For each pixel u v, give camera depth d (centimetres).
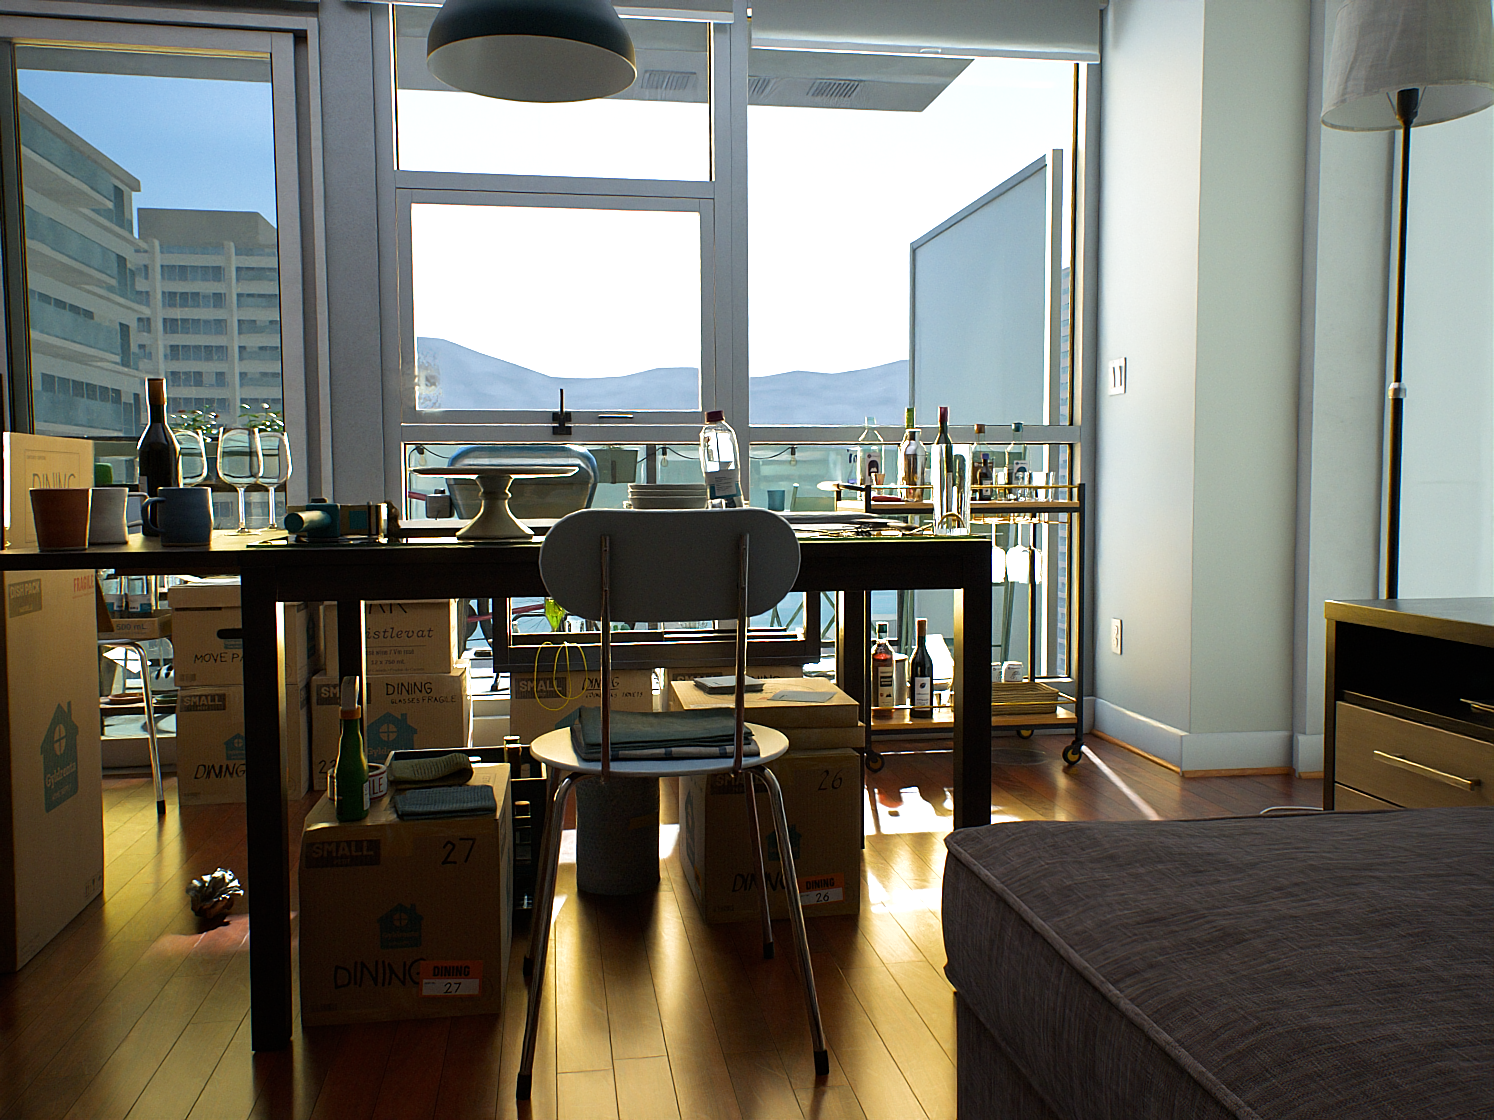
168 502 199.6
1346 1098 78.7
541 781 249.3
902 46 404.1
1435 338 342.0
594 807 264.5
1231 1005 91.0
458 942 205.0
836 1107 175.1
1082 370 427.4
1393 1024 85.9
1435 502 342.3
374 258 387.4
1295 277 366.5
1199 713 369.9
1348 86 257.3
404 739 359.0
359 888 202.2
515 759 264.6
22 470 229.3
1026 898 119.2
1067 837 130.4
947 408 402.9
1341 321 362.0
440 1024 202.6
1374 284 362.9
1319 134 358.2
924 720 378.7
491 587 195.0
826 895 251.0
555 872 182.2
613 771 180.5
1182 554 372.3
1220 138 360.4
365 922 202.6
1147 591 394.3
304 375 386.7
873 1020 202.9
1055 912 114.8
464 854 204.3
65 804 249.5
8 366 373.8
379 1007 203.9
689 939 238.8
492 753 279.2
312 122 380.5
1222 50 359.0
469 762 231.1
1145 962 101.5
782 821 187.9
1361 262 361.9
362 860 202.0
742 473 411.2
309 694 361.1
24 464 230.2
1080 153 426.3
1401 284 264.4
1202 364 363.7
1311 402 362.8
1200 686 369.5
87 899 261.3
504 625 360.1
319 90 380.3
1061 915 113.9
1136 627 402.0
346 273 386.4
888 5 403.6
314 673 369.6
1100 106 422.9
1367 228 361.5
